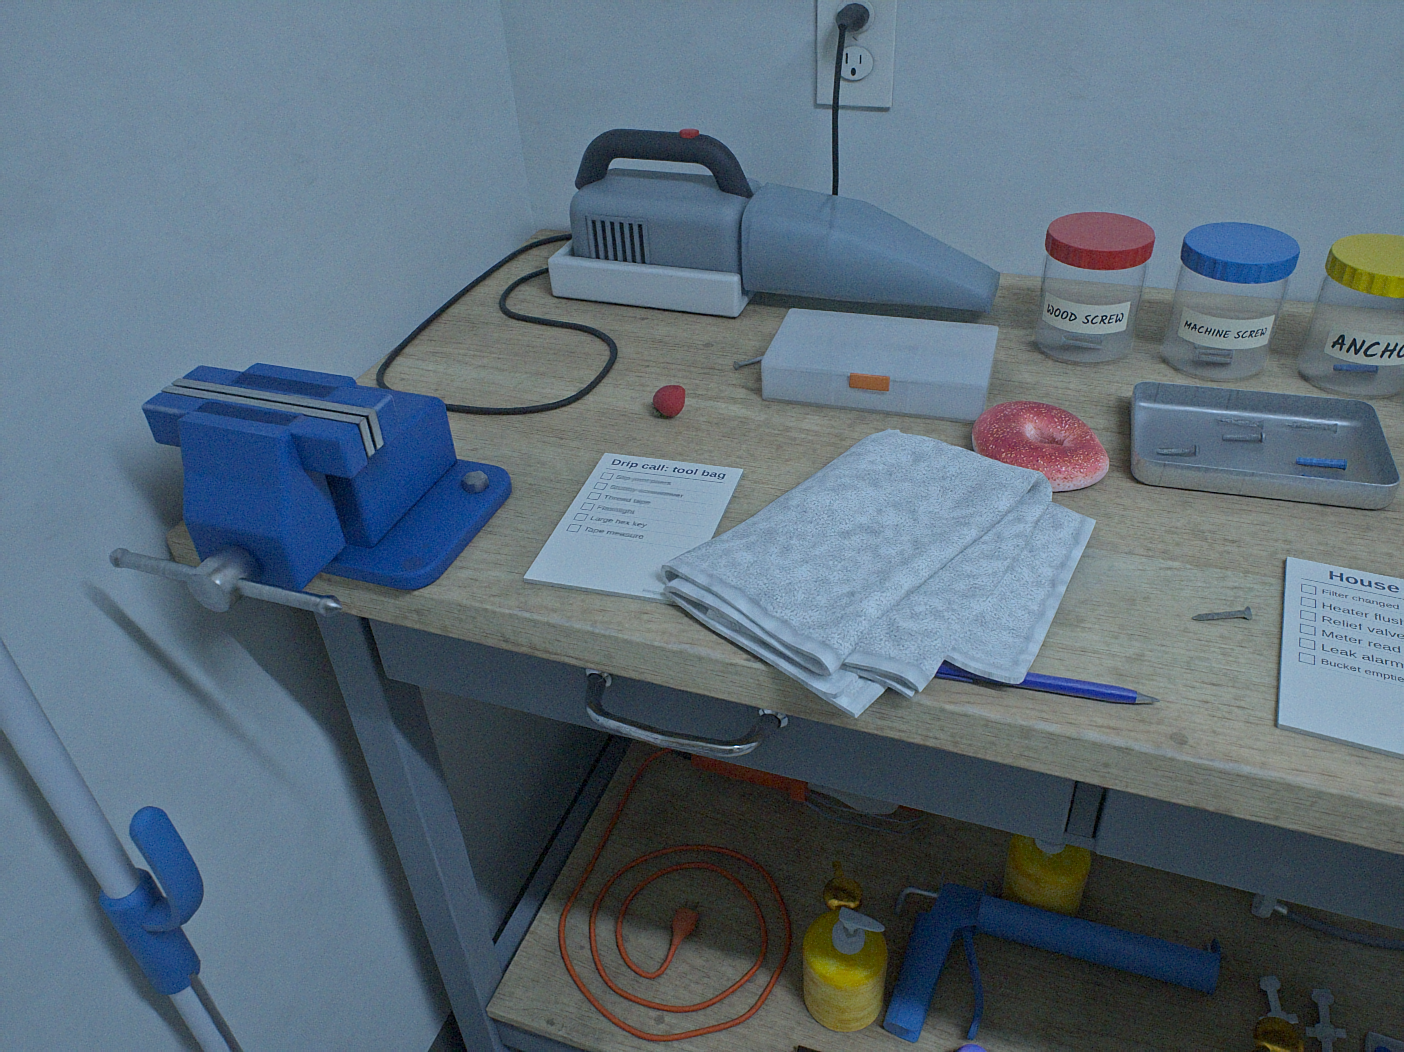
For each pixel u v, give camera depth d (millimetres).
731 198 951
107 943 787
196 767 841
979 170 988
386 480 704
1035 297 982
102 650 738
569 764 1534
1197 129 907
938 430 813
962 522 660
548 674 788
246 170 786
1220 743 561
